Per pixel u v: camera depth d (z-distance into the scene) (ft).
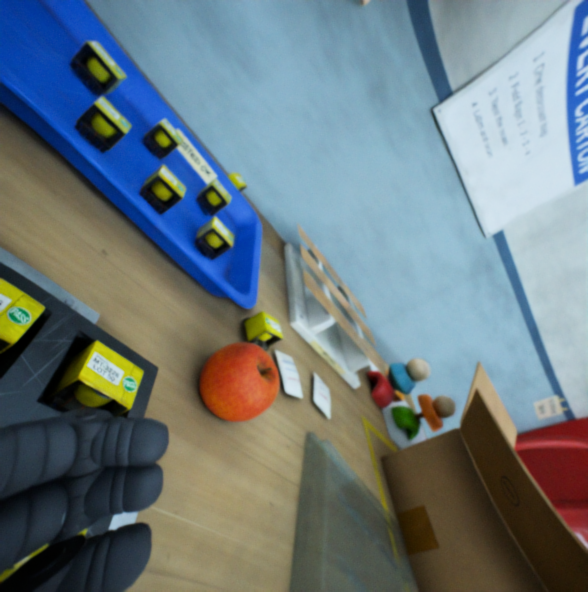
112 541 0.340
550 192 2.394
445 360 3.443
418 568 1.521
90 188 1.004
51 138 0.934
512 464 1.314
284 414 1.282
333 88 1.968
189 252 1.078
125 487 0.344
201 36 1.795
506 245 2.668
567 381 3.761
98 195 1.018
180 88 1.927
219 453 0.912
